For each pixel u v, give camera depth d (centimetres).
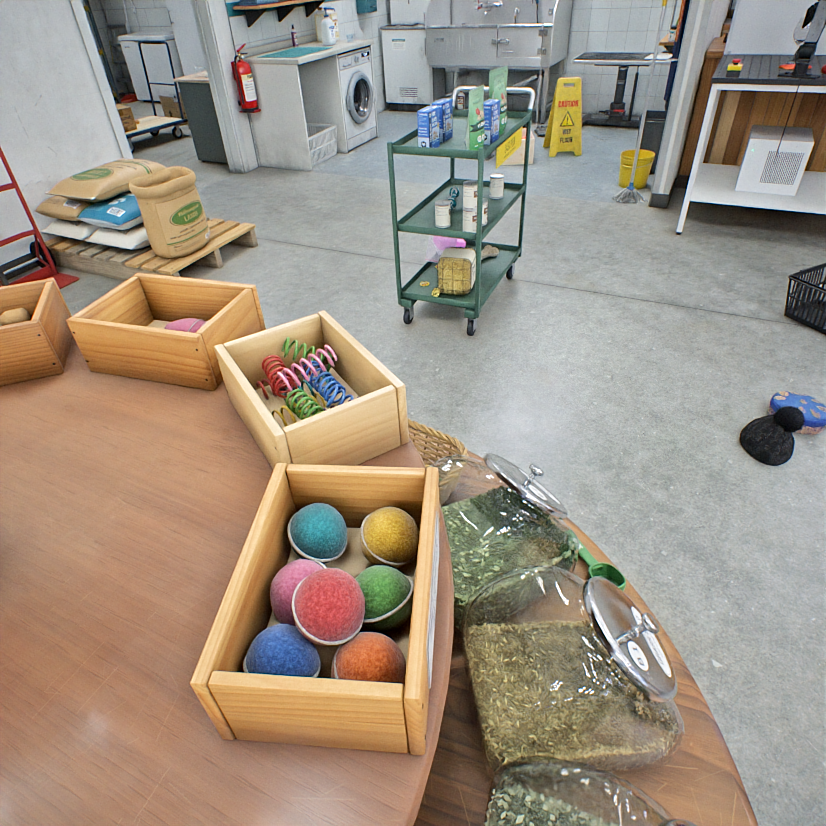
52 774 33.2
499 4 627.7
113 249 368.3
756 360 261.5
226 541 46.0
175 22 774.0
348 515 44.8
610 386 251.6
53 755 34.0
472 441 227.9
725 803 64.5
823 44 359.1
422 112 240.7
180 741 34.2
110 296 67.1
